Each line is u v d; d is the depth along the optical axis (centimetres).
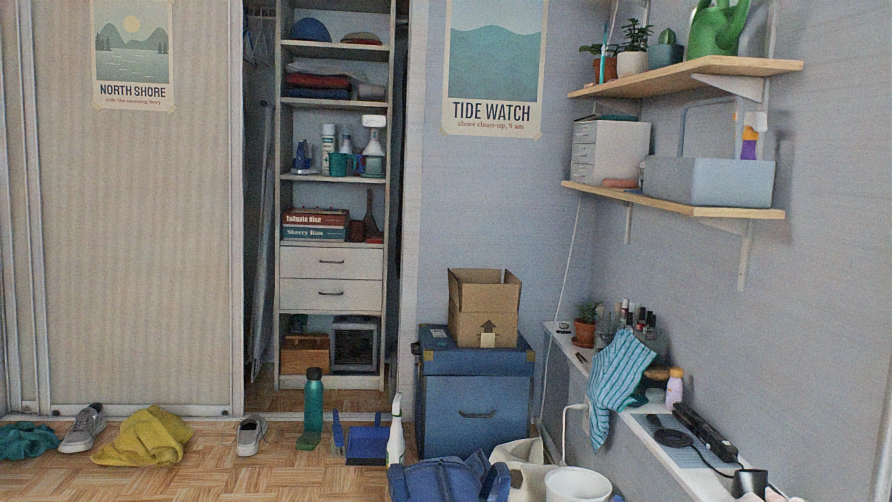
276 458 232.1
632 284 221.5
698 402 174.3
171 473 218.6
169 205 248.8
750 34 154.6
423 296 260.5
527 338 267.6
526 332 267.1
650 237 208.0
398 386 265.2
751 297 151.1
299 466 227.2
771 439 142.0
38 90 238.0
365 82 312.2
